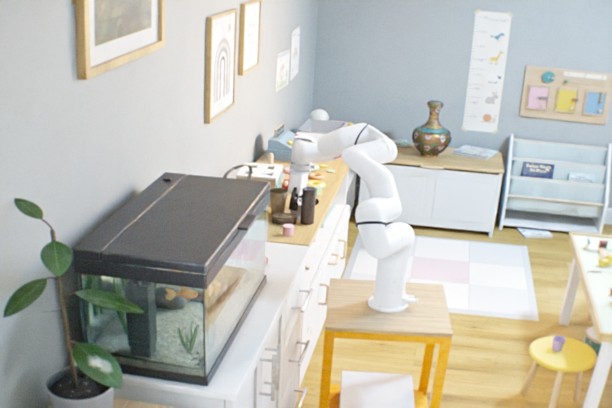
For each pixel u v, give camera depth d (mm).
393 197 2421
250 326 2134
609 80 4684
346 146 2530
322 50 4938
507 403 3061
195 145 2773
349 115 5079
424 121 5011
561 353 2940
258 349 2021
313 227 2892
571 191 4797
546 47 4692
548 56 4711
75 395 1656
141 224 1908
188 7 2489
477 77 4840
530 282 4153
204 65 2747
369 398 2673
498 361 3373
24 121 1583
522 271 4274
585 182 4808
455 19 4721
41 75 1624
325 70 4987
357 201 5255
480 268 4292
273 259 2562
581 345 3001
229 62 2995
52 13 1626
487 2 4646
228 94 3045
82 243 1781
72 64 1760
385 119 5050
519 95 4840
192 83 2645
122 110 2089
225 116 3106
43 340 1782
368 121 5074
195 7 2557
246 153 3526
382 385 2754
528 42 4699
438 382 2477
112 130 2042
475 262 4369
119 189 2143
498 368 3317
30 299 1525
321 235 3555
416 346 3479
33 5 1541
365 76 4959
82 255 1751
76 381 1682
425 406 2819
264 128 3816
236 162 3372
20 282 1648
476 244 4615
